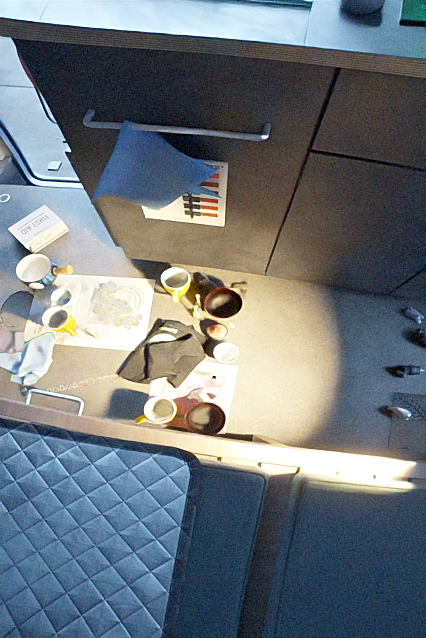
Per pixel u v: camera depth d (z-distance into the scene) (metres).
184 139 0.625
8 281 1.278
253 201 0.799
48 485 0.589
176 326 1.205
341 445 1.097
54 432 0.618
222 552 0.559
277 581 0.559
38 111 2.381
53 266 1.228
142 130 0.572
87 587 0.536
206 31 0.410
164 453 0.608
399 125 0.507
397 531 0.565
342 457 0.681
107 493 0.585
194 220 0.915
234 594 0.538
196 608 0.531
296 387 1.156
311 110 0.512
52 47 0.461
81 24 0.417
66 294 1.229
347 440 1.101
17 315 1.236
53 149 2.255
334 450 1.092
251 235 0.960
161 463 0.603
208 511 0.582
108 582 0.539
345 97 0.476
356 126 0.526
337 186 0.690
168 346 1.166
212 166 0.687
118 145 0.573
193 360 1.180
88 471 0.597
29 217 1.271
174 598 0.531
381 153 0.574
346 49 0.398
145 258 1.229
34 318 1.231
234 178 0.724
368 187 0.673
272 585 0.579
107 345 1.200
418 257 0.909
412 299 1.246
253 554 0.626
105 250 1.311
